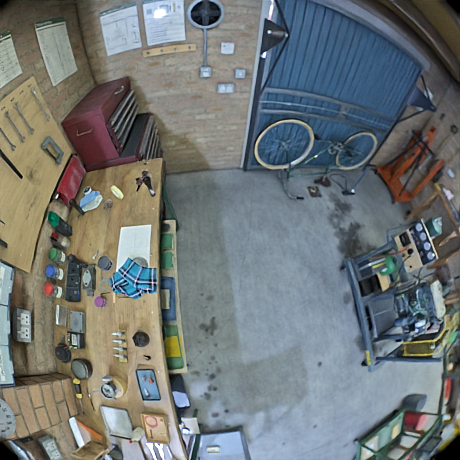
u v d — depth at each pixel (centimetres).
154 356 60.7
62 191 76.8
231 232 191.0
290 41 97.7
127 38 79.3
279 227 196.5
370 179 251.1
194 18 78.1
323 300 158.4
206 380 120.6
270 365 128.8
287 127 184.6
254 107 154.7
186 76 123.5
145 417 44.5
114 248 83.0
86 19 49.3
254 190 219.8
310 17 74.8
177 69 116.2
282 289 163.9
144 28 76.6
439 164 140.8
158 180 105.3
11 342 27.8
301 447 77.5
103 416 39.3
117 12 55.8
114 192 95.4
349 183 239.9
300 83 136.1
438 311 66.9
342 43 91.4
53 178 72.3
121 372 54.7
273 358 132.0
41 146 58.4
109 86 93.4
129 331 64.7
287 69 123.4
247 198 213.3
